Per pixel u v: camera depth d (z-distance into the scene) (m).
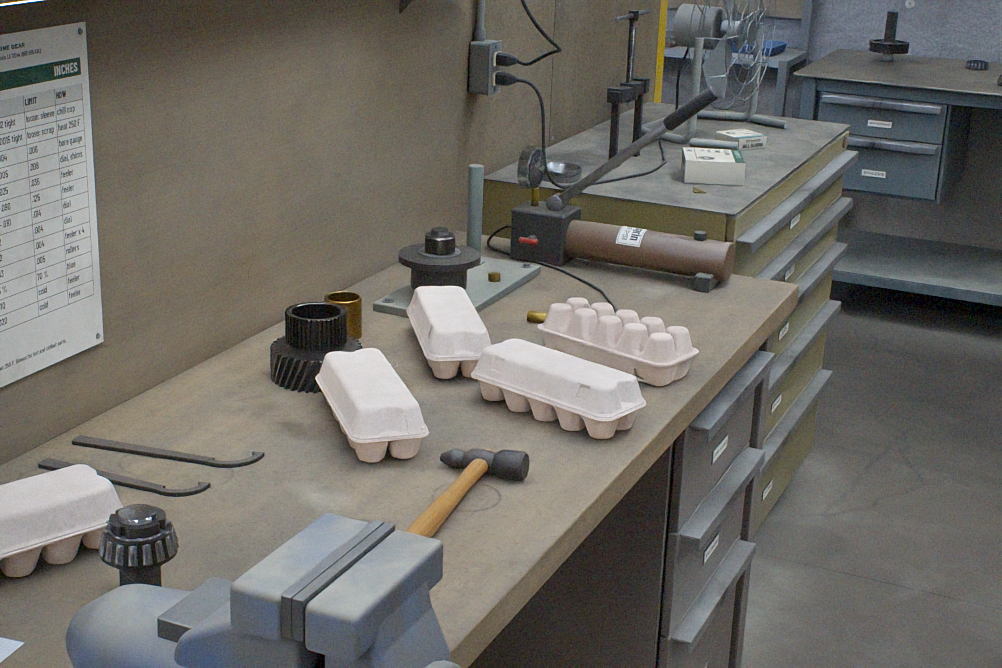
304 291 2.501
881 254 5.621
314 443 1.988
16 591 1.592
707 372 2.297
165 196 2.107
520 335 2.429
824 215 3.658
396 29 2.641
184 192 2.146
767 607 3.424
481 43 2.956
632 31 3.224
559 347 2.334
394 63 2.655
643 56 3.947
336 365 2.044
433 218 2.904
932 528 3.841
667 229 2.978
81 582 1.615
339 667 1.158
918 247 5.733
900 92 5.110
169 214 2.122
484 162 3.134
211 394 2.140
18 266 1.851
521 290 2.658
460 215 3.069
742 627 2.950
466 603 1.601
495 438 2.025
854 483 4.087
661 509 2.391
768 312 2.589
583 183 2.770
